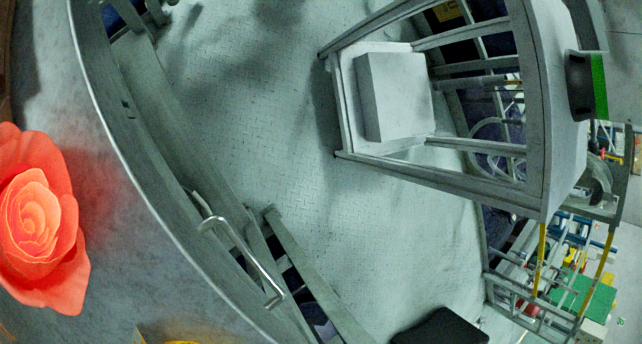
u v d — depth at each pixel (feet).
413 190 4.245
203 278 0.348
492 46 3.074
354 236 3.926
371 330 4.509
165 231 0.316
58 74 0.198
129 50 1.863
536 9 0.766
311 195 3.541
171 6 2.203
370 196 3.917
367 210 3.938
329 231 3.741
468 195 1.569
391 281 4.430
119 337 0.289
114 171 0.273
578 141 1.226
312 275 1.829
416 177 2.076
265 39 2.942
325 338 4.273
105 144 0.261
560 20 0.969
